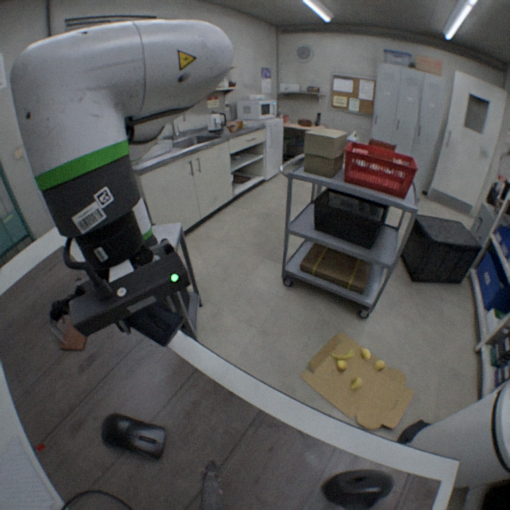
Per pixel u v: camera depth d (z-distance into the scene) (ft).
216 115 7.190
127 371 1.206
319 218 4.585
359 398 3.368
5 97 2.213
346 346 4.190
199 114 7.491
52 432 0.809
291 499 0.697
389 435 2.772
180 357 1.303
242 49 7.526
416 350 3.917
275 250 6.514
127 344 1.352
